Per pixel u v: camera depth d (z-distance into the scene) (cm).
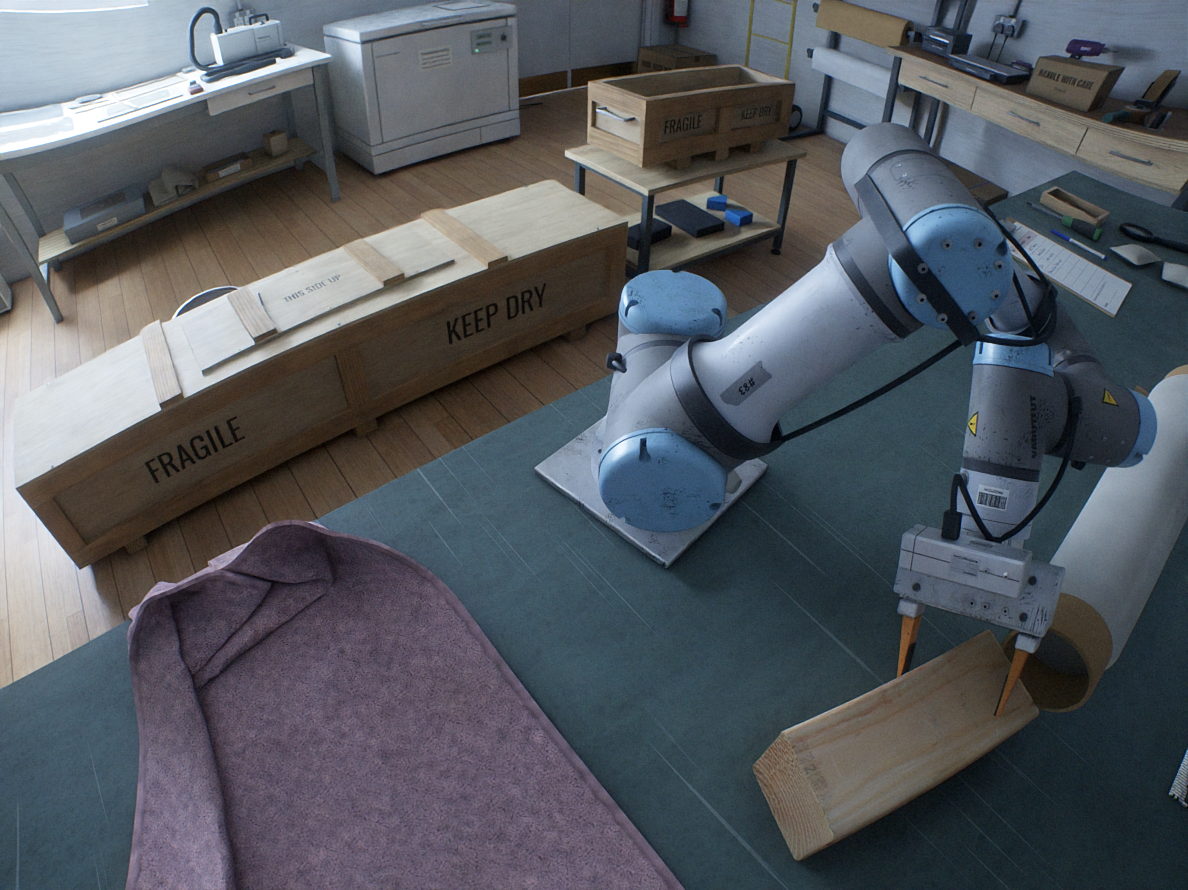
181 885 39.5
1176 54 234.5
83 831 41.8
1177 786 44.4
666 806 47.1
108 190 295.4
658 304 53.8
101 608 155.2
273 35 277.0
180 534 174.4
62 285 280.9
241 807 44.4
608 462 46.2
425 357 202.1
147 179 307.2
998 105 248.4
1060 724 49.1
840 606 59.3
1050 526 65.4
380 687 52.8
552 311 223.6
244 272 274.1
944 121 334.0
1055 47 263.1
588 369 224.7
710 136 222.6
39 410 152.4
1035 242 117.5
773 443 45.9
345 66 306.4
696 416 43.4
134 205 277.2
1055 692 44.7
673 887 42.2
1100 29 247.9
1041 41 266.5
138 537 167.1
